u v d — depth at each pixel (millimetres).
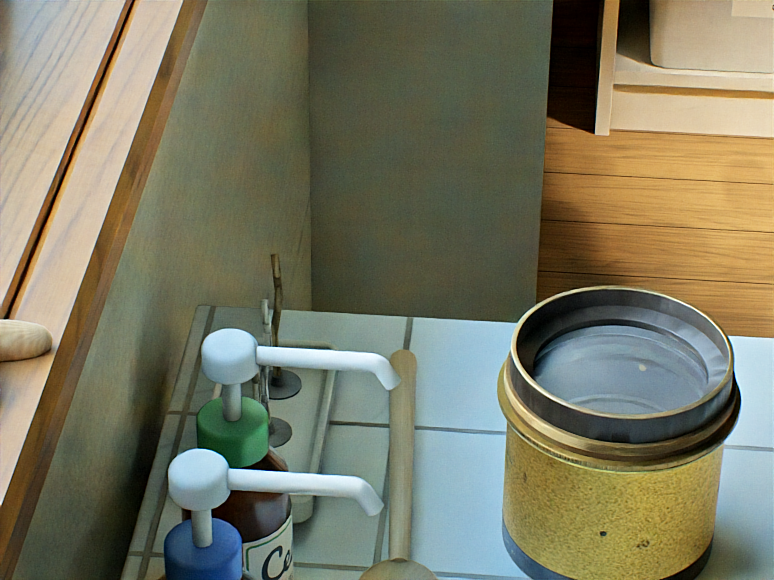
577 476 953
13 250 848
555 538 979
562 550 980
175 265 1196
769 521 1039
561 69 3185
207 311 1179
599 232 2826
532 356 983
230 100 1369
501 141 1829
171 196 1170
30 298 821
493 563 1013
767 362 1144
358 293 1930
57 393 779
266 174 1570
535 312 995
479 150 1836
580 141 3016
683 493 962
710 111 3015
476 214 1872
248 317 1175
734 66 2967
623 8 3129
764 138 3026
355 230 1893
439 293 1922
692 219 2853
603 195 2900
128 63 972
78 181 890
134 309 1080
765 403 1115
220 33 1311
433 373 1135
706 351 987
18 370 783
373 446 1084
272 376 1114
